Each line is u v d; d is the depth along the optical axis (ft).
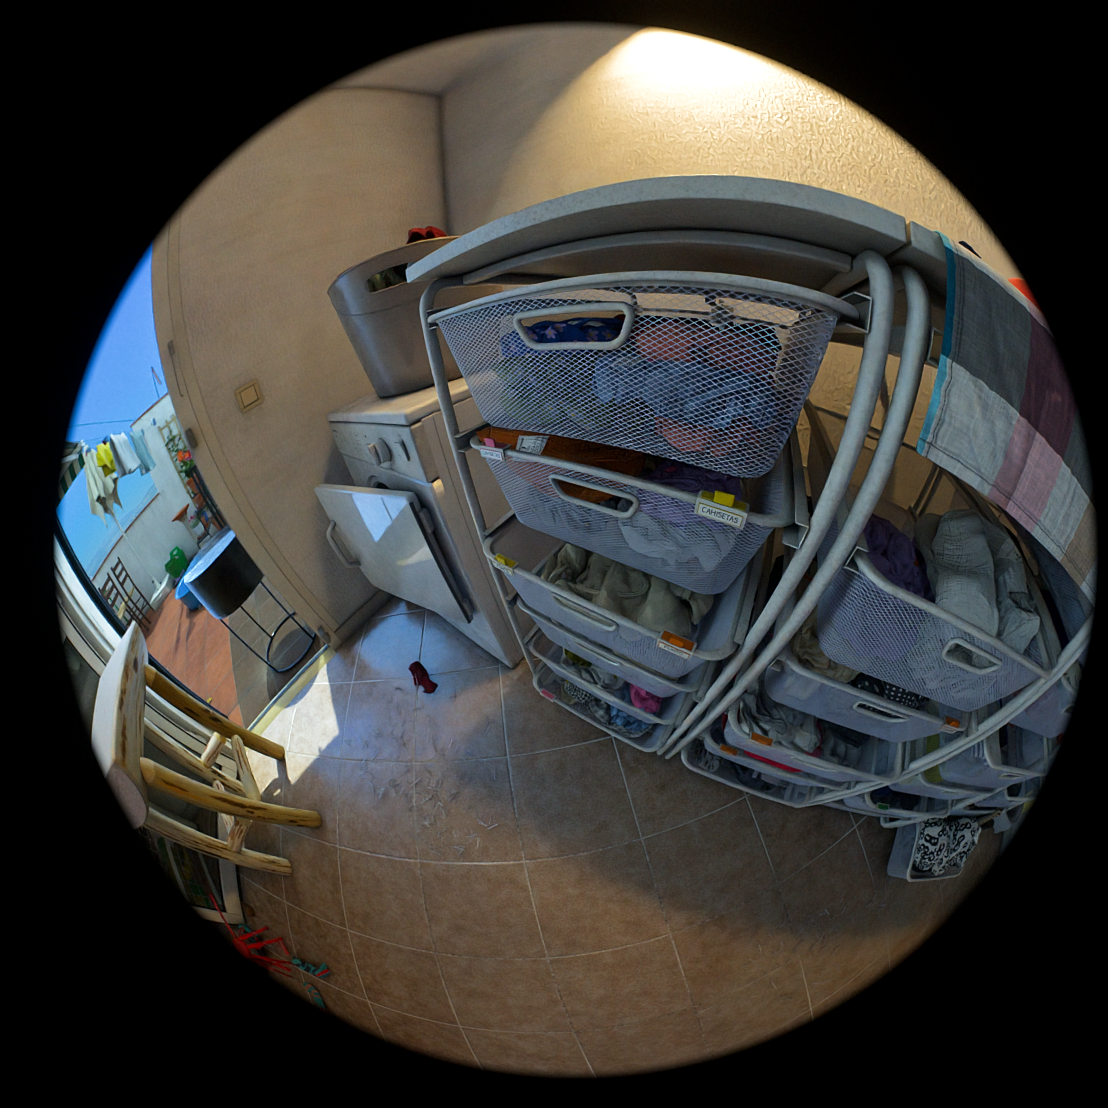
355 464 2.321
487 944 1.001
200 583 1.688
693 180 0.246
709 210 0.315
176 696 0.855
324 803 1.792
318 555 2.896
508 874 1.591
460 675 3.139
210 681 2.508
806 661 1.076
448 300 1.398
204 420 1.203
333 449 2.689
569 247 0.603
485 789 2.208
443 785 2.205
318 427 2.428
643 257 0.801
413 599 2.673
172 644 2.818
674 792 2.097
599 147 1.137
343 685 2.950
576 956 0.949
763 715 1.314
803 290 0.281
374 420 1.536
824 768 0.982
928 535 0.719
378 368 1.600
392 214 1.701
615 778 2.266
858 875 0.834
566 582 1.624
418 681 3.011
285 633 3.506
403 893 1.272
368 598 3.721
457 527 1.890
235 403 1.465
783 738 1.230
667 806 2.008
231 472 1.666
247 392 1.529
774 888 1.143
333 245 1.446
